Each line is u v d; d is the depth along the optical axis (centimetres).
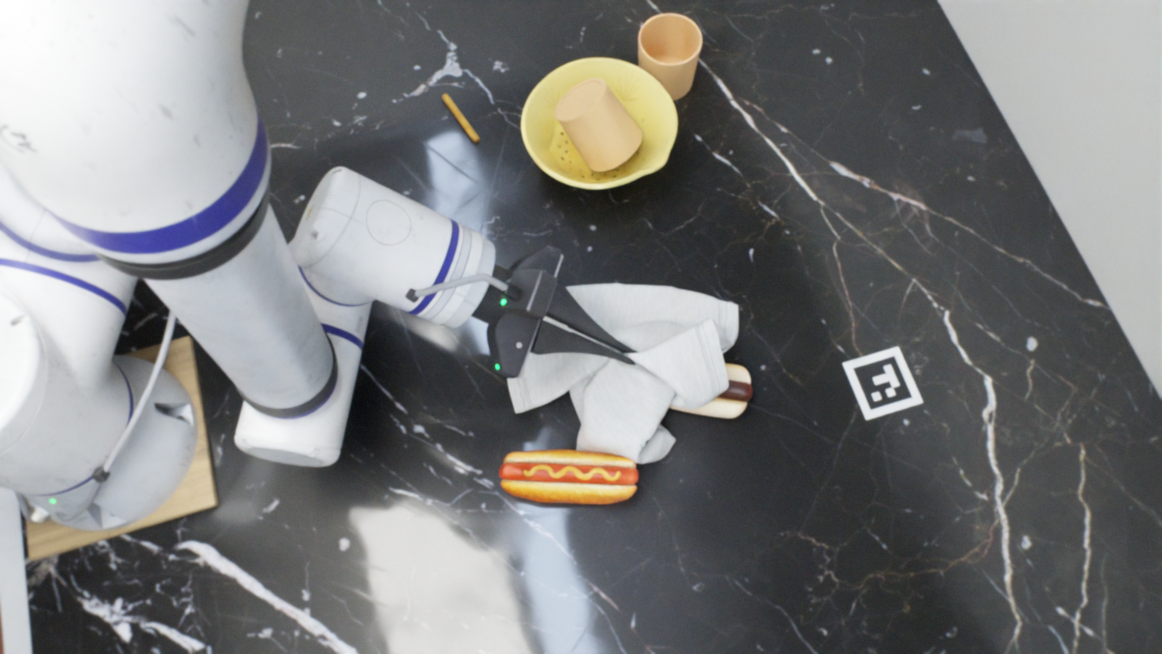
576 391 100.1
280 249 55.3
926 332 105.2
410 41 121.3
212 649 93.2
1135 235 98.5
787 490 98.6
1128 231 99.4
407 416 102.2
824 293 107.1
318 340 71.2
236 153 40.5
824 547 96.4
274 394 72.5
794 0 123.1
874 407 101.9
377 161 114.5
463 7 123.3
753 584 95.1
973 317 105.8
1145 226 96.6
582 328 92.8
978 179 112.6
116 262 44.6
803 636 93.1
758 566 95.7
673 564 95.9
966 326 105.4
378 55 120.5
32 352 74.5
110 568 96.3
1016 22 107.9
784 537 96.8
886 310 106.2
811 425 101.3
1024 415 101.4
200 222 41.6
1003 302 106.4
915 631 93.1
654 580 95.3
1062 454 99.7
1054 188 110.0
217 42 35.0
